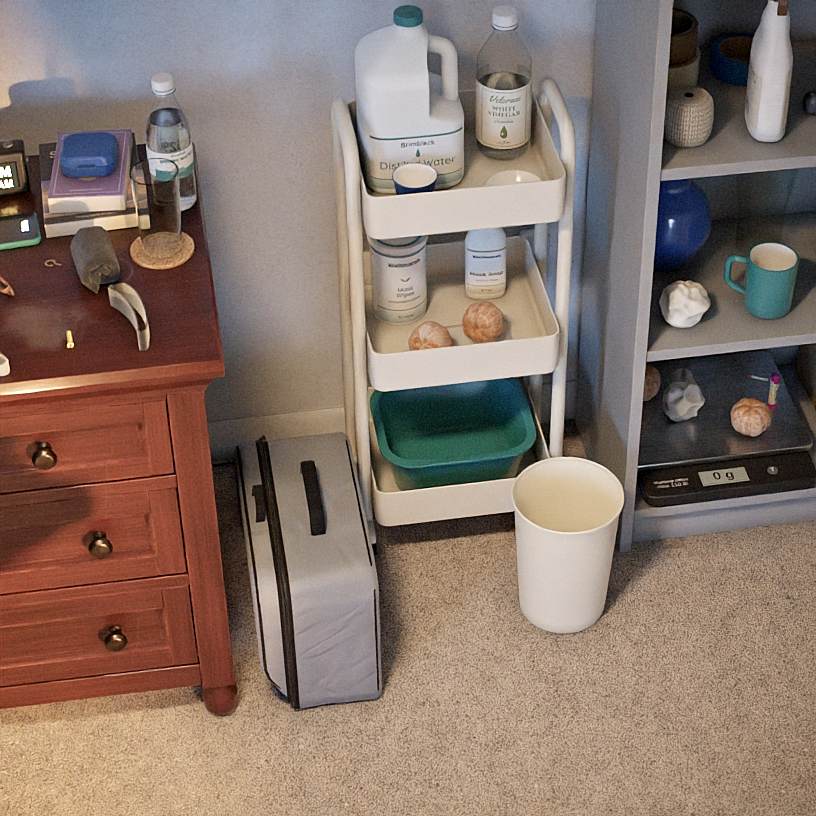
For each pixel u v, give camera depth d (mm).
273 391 3406
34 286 2660
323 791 2899
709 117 2819
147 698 3043
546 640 3129
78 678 2908
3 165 2798
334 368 3396
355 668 2976
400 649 3118
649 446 3286
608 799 2882
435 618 3169
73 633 2858
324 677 2978
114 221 2751
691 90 2830
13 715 3017
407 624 3160
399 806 2877
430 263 3189
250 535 2934
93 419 2601
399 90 2784
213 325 2588
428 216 2803
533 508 3136
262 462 3052
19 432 2594
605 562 3062
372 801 2884
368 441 3118
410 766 2935
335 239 3223
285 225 3189
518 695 3041
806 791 2886
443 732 2985
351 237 2860
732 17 3037
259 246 3207
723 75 2980
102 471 2661
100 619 2849
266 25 2951
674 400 3307
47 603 2801
